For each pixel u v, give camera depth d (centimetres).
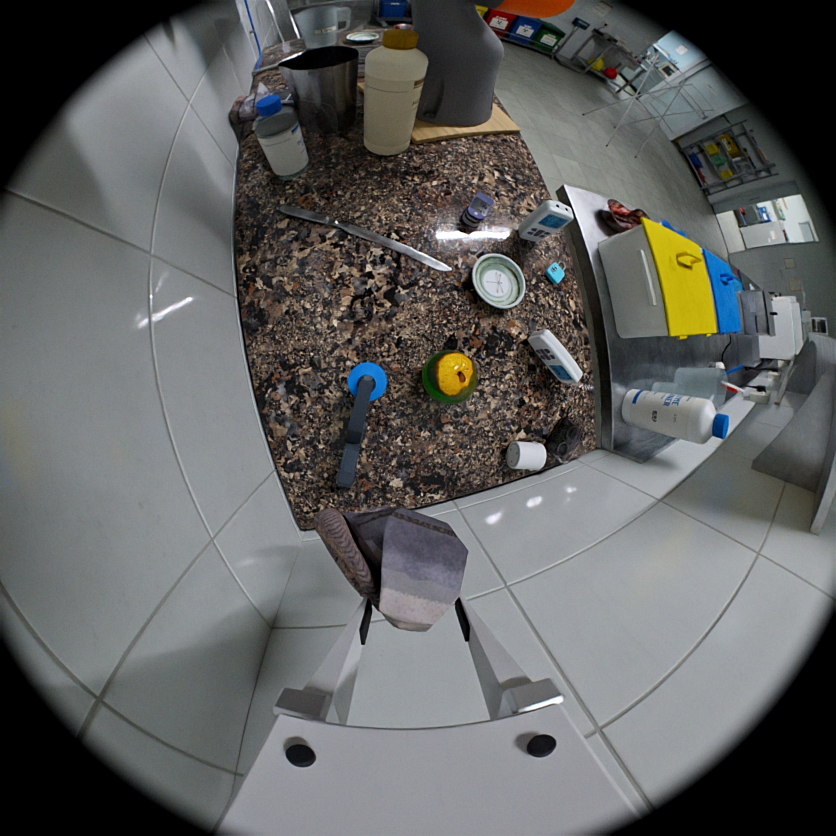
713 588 10.8
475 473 44.2
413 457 42.2
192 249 21.3
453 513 43.8
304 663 17.8
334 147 30.5
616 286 39.6
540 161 115.0
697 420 27.7
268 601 24.7
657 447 41.5
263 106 13.9
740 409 39.4
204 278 24.8
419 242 36.5
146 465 13.9
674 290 29.0
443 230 36.5
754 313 31.8
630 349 45.4
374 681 15.9
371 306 37.4
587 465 47.4
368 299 37.1
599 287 41.9
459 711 11.8
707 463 29.5
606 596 18.6
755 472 18.8
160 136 8.1
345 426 39.9
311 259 34.7
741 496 17.7
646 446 43.8
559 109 103.3
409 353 39.3
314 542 41.4
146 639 7.0
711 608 9.1
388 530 13.0
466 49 12.0
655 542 21.8
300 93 17.9
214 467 23.8
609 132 111.1
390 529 13.0
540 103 101.2
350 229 34.3
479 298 39.3
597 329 46.0
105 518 8.4
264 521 31.6
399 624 9.6
